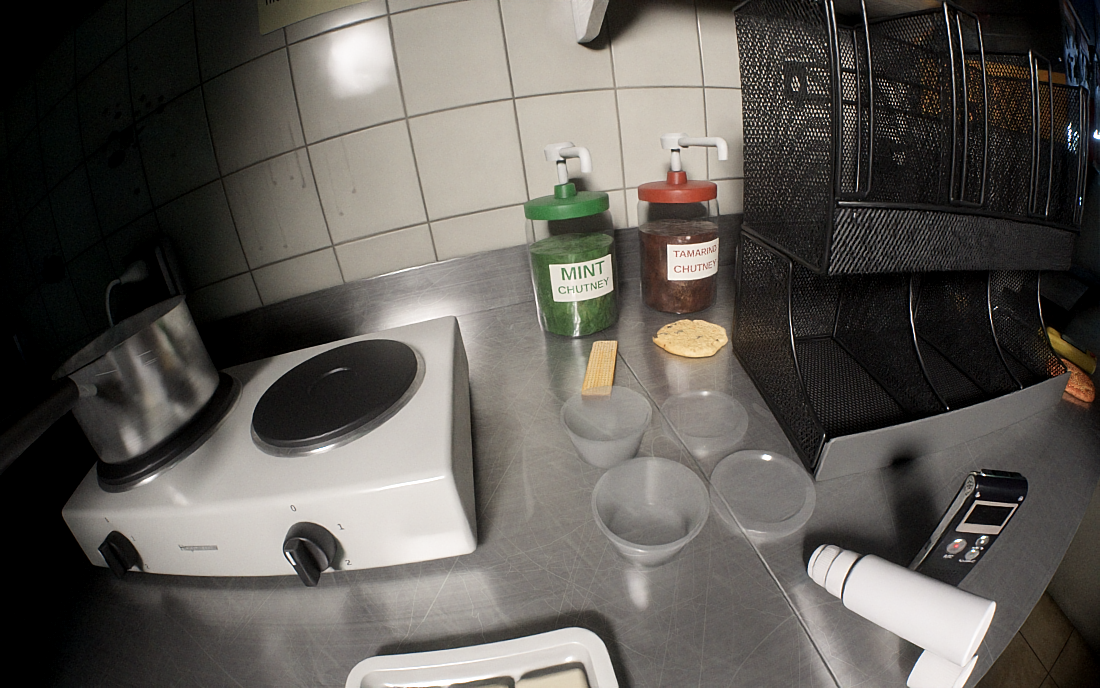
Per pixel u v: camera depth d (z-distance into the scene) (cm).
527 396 39.7
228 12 33.7
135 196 41.2
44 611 13.1
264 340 56.4
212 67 36.9
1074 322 28.3
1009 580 11.2
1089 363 19.1
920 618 10.1
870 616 12.9
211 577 22.3
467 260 57.4
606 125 52.3
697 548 22.2
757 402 33.2
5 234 31.0
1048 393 19.1
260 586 22.1
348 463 22.7
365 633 19.4
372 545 21.9
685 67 49.6
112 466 22.1
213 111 40.0
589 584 21.4
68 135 31.2
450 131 49.2
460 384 33.5
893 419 27.0
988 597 11.4
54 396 13.2
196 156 42.1
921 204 18.2
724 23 46.7
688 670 15.8
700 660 16.1
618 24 45.6
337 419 25.3
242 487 21.2
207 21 33.2
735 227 62.3
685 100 52.0
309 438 23.9
